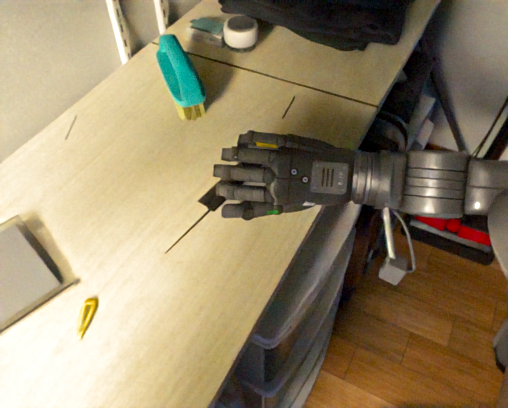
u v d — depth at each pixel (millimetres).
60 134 660
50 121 693
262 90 716
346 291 1229
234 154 510
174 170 607
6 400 420
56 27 644
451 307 1321
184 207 565
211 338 454
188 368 435
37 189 591
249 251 520
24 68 621
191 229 542
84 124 673
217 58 778
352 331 1282
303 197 500
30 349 451
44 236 541
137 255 520
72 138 653
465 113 1540
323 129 653
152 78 744
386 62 758
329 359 1232
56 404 417
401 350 1243
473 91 1475
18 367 440
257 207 516
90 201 575
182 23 857
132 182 594
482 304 1325
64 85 693
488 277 1382
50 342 455
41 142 649
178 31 839
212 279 497
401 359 1227
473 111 1521
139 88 727
